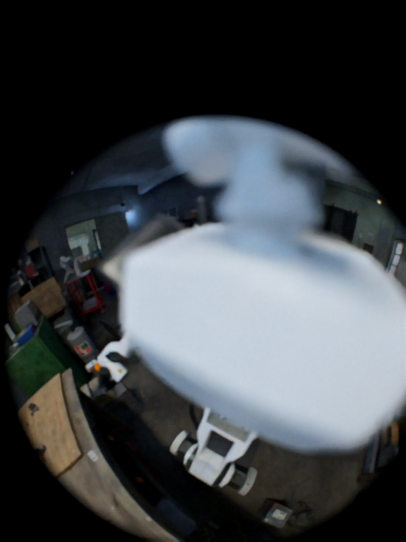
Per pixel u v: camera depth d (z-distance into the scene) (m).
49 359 0.619
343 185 1.413
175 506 0.421
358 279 0.051
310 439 0.062
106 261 0.156
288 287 0.052
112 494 0.177
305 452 0.796
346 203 1.654
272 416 0.060
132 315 0.092
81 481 0.168
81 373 1.070
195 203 2.658
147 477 0.539
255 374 0.058
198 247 0.087
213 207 2.507
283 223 0.055
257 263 0.061
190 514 0.399
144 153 1.122
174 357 0.076
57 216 1.384
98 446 0.275
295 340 0.051
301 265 0.059
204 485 0.676
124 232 2.929
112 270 0.154
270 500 0.538
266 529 0.381
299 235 0.061
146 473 0.557
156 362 0.111
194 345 0.070
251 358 0.059
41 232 1.233
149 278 0.085
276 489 0.619
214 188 2.202
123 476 0.299
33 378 0.502
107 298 2.905
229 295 0.062
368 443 0.664
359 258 0.078
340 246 0.098
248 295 0.059
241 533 0.297
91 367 0.466
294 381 0.051
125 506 0.161
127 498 0.182
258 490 0.632
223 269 0.064
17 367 0.372
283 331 0.053
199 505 0.558
